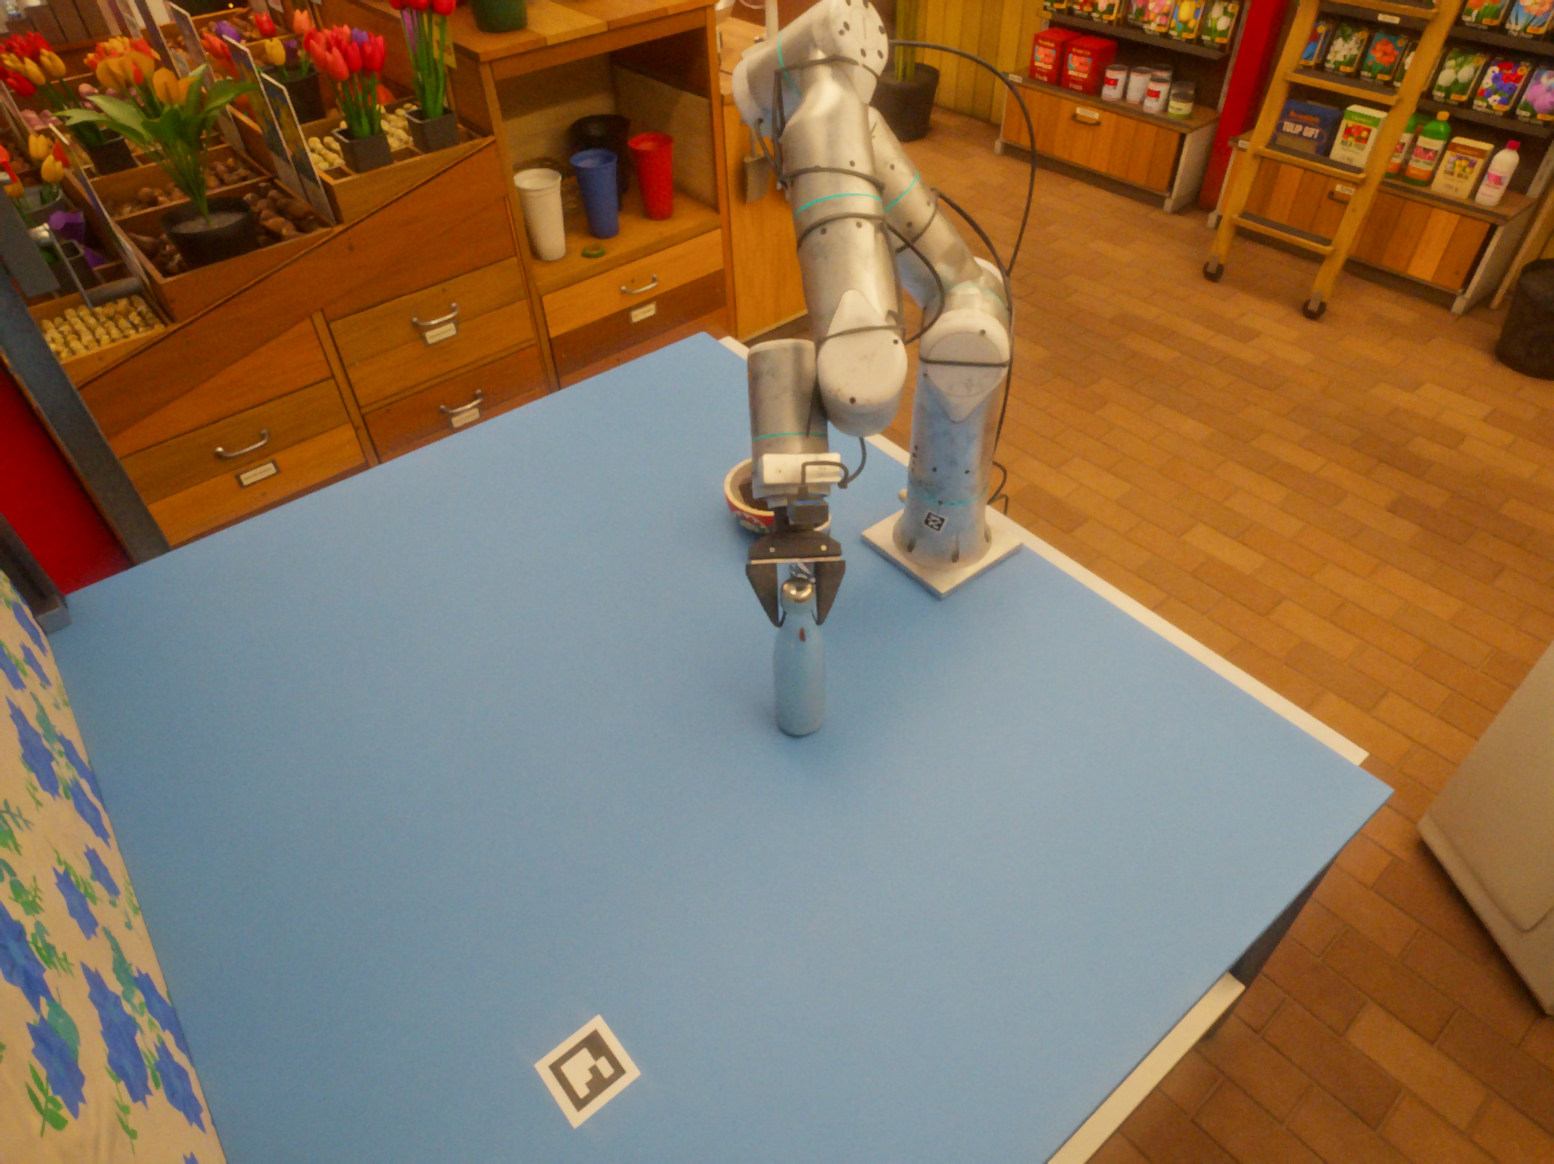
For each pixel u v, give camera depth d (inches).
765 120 47.72
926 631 58.28
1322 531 107.21
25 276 59.19
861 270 43.01
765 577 48.08
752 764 51.74
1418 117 138.01
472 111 96.41
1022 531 64.66
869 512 66.31
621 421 74.87
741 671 56.42
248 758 52.94
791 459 46.45
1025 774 50.82
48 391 66.57
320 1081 40.85
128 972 39.95
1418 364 130.30
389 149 90.25
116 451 87.37
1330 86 126.48
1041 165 181.38
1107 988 42.73
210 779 52.02
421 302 98.75
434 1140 39.12
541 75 117.25
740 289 126.16
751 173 116.81
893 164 49.11
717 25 128.76
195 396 89.37
